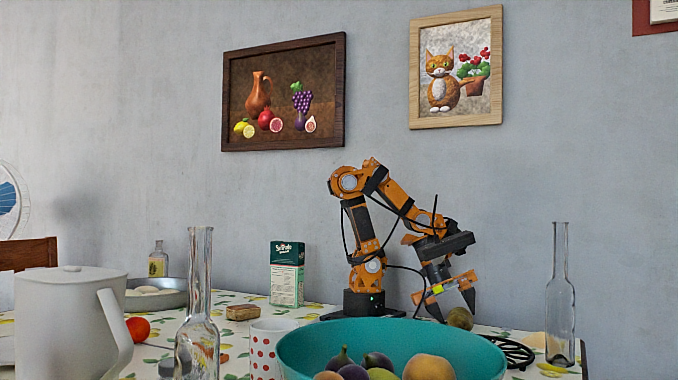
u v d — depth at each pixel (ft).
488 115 3.703
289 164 4.640
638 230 3.257
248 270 4.830
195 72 5.280
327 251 4.404
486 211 3.740
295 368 1.952
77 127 6.251
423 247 3.187
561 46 3.528
